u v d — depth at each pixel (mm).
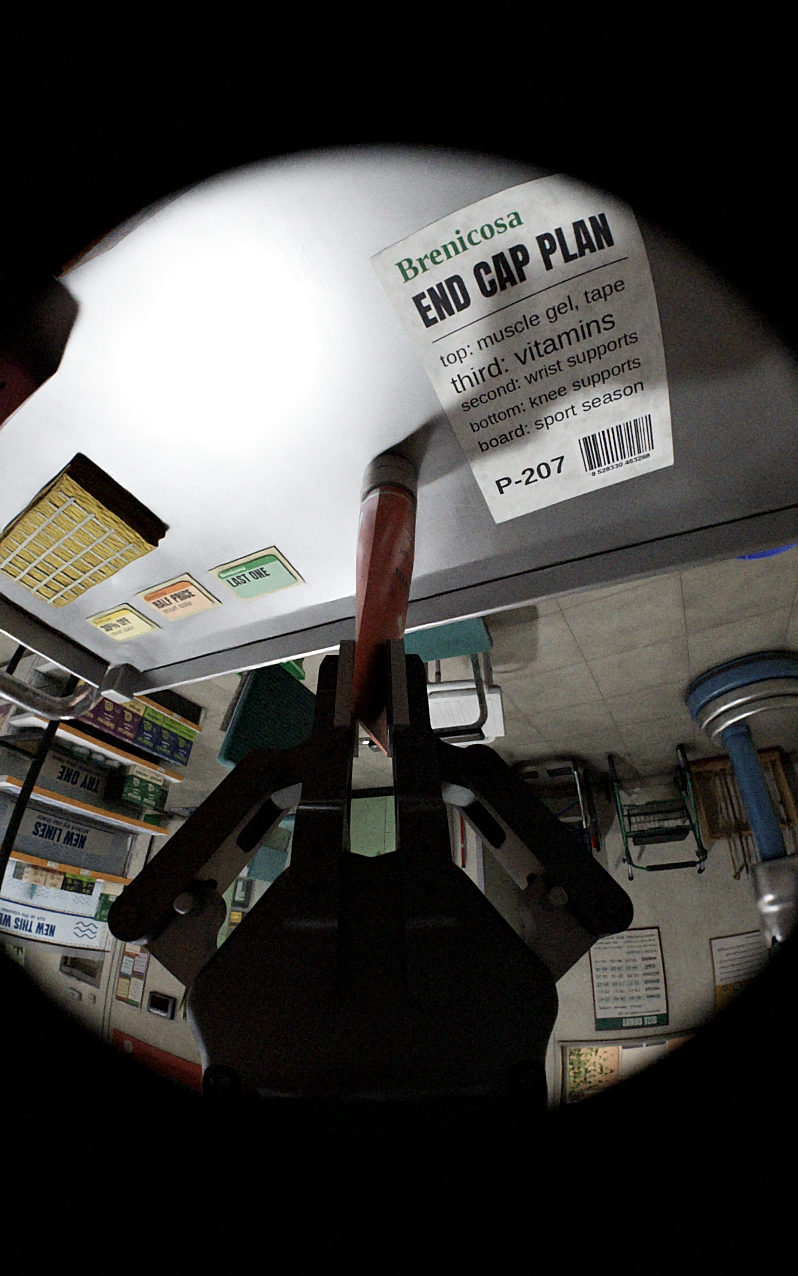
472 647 1153
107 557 267
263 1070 75
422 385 193
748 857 2823
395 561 180
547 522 255
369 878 102
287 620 346
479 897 101
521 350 176
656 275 146
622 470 222
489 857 2767
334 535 270
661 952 2748
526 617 1774
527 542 269
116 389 194
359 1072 75
